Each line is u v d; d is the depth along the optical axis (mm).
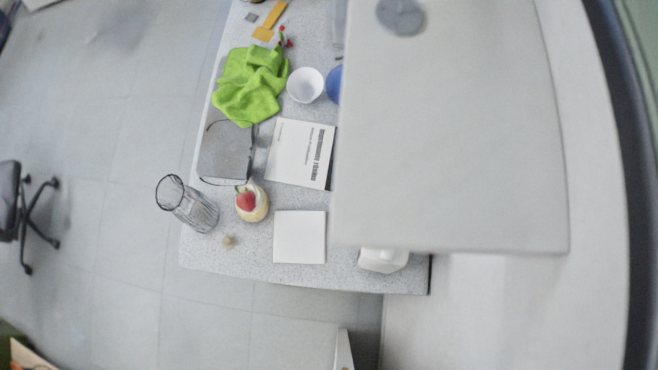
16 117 1938
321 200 838
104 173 1796
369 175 287
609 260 207
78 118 1899
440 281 718
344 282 790
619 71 178
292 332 1586
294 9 983
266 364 1545
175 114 1877
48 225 1714
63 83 1983
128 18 2095
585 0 208
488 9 333
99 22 2112
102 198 1757
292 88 865
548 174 286
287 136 874
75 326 1560
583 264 244
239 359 1550
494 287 438
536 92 307
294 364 1546
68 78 1992
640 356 131
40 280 1621
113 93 1933
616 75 181
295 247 809
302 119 890
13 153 1856
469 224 276
